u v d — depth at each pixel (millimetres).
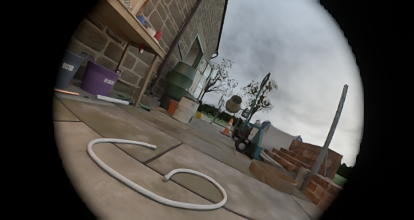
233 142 2737
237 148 1896
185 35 2900
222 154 1315
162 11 1929
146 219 291
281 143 2489
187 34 2960
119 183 362
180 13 2357
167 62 2764
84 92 1049
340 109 1179
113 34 1407
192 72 2882
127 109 1269
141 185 403
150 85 2575
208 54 4993
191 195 476
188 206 395
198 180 611
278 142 2495
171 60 2867
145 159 574
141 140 742
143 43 1501
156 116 1633
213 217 407
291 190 991
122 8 821
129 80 2005
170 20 2212
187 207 393
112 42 1449
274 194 845
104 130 625
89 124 598
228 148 1796
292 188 991
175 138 1104
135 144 659
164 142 893
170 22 2235
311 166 1569
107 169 374
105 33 1312
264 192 812
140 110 1521
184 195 458
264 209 592
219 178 738
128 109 1289
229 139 2939
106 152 469
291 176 1444
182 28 2582
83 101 850
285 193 954
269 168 1380
